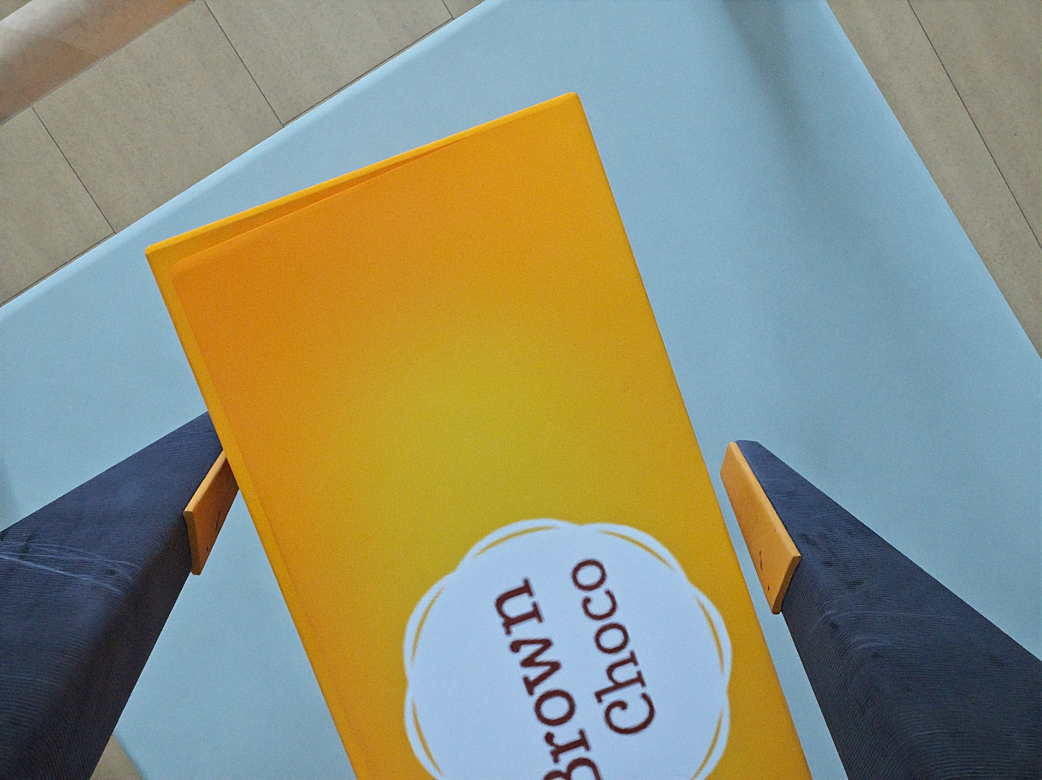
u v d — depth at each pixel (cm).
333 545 10.0
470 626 10.1
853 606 8.8
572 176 9.6
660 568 10.1
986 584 29.1
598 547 10.1
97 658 7.2
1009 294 73.8
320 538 9.9
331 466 9.9
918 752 7.1
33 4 15.5
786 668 29.2
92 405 27.6
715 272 27.8
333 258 9.6
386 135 27.0
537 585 10.1
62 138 70.1
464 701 10.2
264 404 9.8
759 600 28.9
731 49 27.1
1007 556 29.0
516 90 27.0
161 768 28.8
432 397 9.8
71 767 6.8
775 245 27.8
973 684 7.8
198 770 28.9
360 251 9.6
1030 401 28.5
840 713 8.4
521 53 26.9
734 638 10.2
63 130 70.1
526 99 27.1
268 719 28.8
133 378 27.5
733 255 27.7
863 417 28.4
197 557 9.5
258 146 27.1
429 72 26.9
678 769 10.4
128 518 8.8
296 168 27.0
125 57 69.7
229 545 28.2
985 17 71.5
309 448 9.8
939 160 72.5
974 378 28.4
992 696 7.7
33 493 27.8
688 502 10.0
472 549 10.0
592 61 27.0
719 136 27.4
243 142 70.6
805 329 28.0
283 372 9.7
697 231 27.6
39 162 70.3
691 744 10.3
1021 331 28.4
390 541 10.0
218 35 69.7
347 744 10.2
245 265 9.6
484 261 9.7
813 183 27.6
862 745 7.9
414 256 9.7
